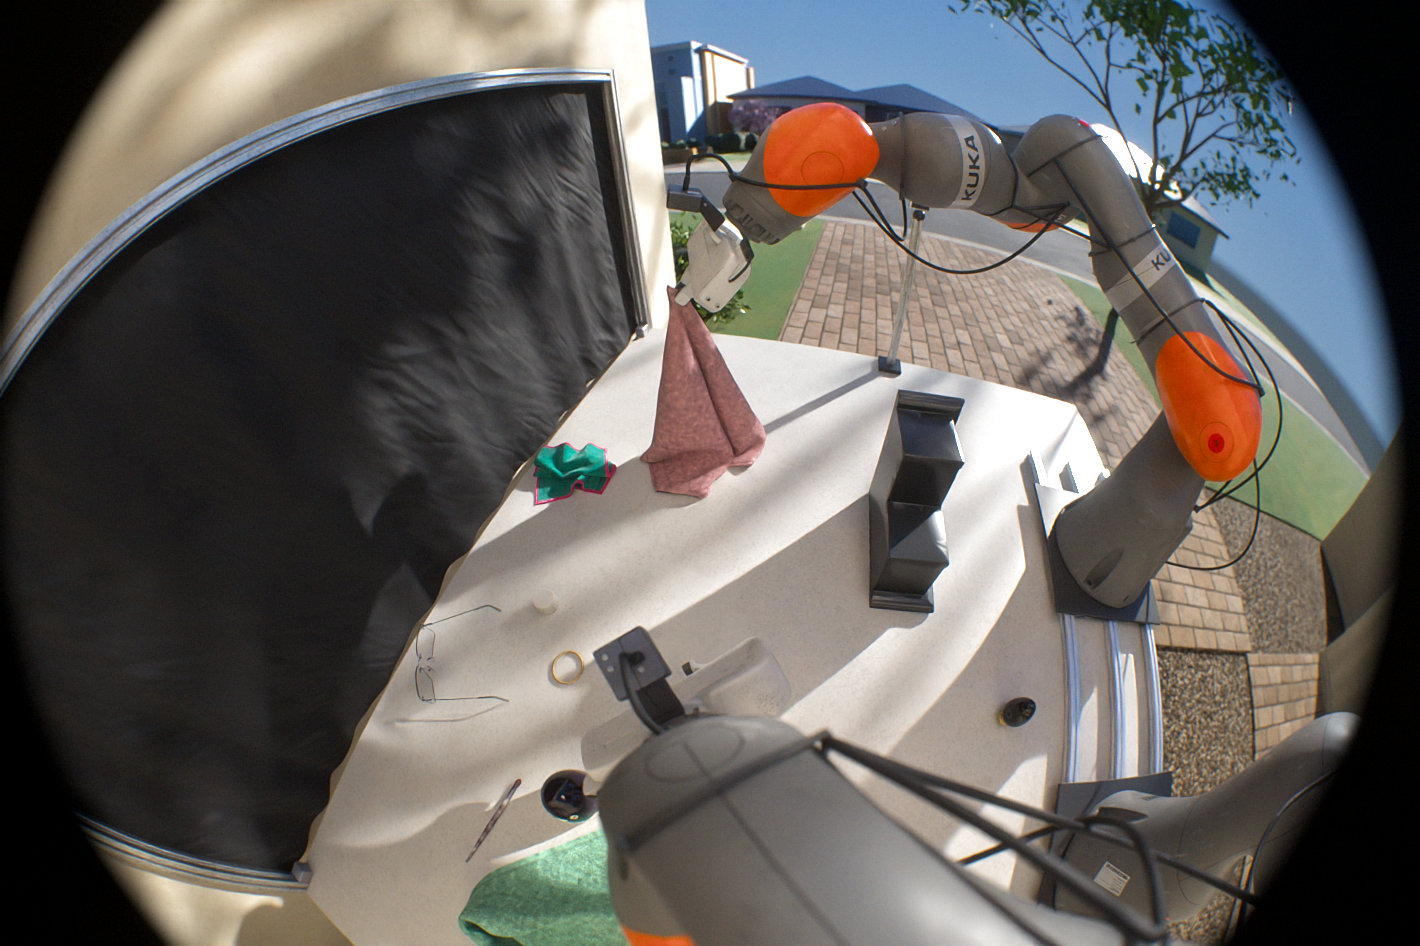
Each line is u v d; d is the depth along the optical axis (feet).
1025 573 1.864
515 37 1.478
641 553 2.220
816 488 2.427
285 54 0.481
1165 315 0.768
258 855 0.622
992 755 1.283
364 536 1.566
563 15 1.665
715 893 0.263
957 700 1.500
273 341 0.997
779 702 1.012
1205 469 0.846
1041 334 8.401
